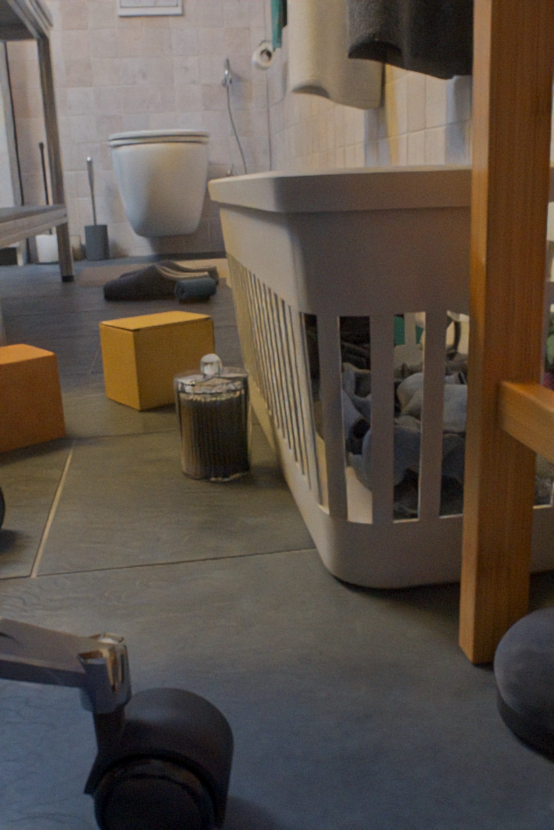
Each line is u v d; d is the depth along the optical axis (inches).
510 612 17.24
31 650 12.32
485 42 14.16
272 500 27.22
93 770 12.37
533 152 14.58
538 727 14.49
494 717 15.78
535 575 21.35
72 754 15.21
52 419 34.68
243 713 16.25
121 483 29.35
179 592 21.26
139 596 21.13
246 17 121.59
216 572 22.29
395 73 60.49
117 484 29.27
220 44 122.12
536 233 15.01
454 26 44.44
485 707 16.10
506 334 15.47
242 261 30.03
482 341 15.52
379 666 17.65
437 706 16.21
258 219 22.94
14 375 33.16
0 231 51.17
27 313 72.02
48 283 95.35
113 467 31.08
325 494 27.08
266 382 29.06
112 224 127.05
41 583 22.02
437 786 14.03
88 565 23.02
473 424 16.33
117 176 112.01
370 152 69.36
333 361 18.47
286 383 23.53
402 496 22.81
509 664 15.00
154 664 18.06
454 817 13.31
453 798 13.73
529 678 14.59
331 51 62.34
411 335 40.73
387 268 17.45
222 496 27.75
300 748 15.16
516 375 15.74
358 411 25.37
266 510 26.41
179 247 129.60
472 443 16.47
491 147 14.45
